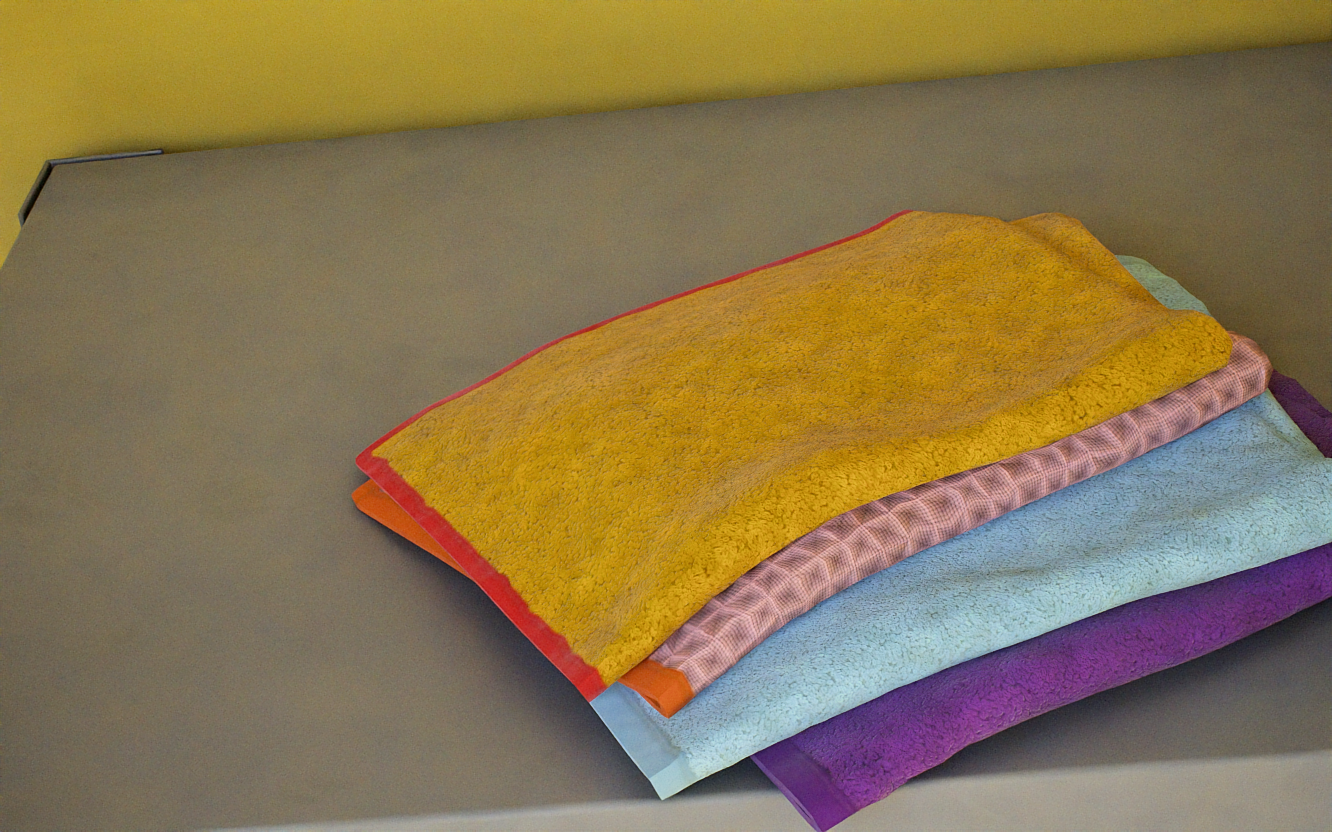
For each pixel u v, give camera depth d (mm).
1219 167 808
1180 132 828
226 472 740
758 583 622
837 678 605
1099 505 644
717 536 623
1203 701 612
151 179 889
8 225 939
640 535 642
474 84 907
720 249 805
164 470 745
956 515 634
